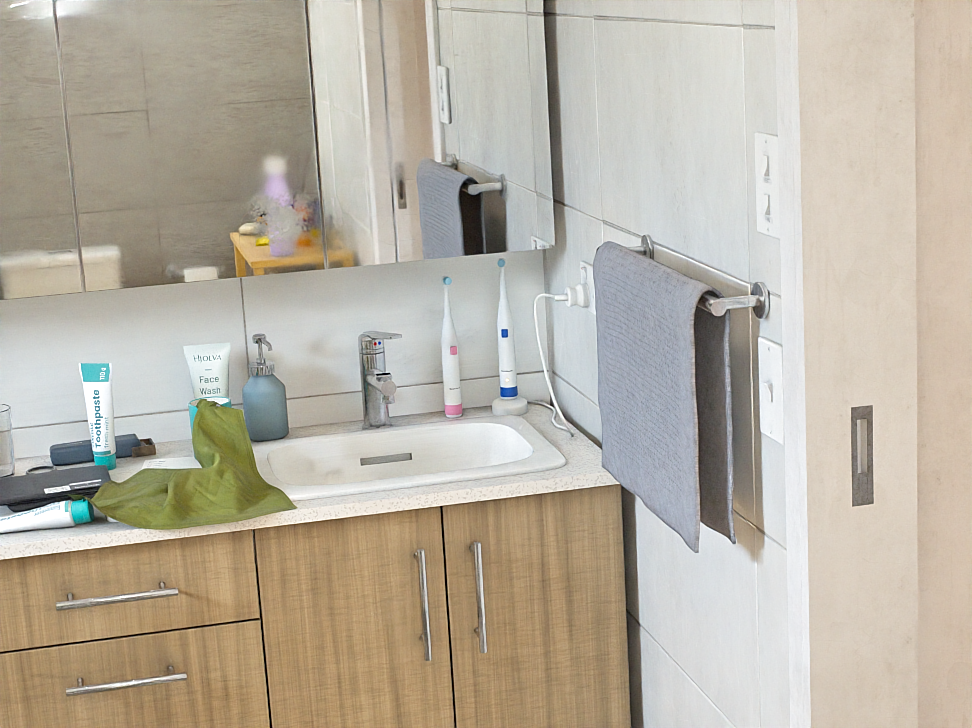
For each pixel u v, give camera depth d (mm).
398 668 2678
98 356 2943
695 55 2258
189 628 2595
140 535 2530
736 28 2113
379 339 2959
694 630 2502
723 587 2365
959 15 1995
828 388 1998
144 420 2982
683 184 2354
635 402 2372
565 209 2929
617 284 2390
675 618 2582
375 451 2945
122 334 2945
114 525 2551
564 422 2821
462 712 2716
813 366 1989
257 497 2626
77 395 2948
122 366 2956
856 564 2050
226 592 2594
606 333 2463
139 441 2909
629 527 2762
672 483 2258
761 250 2109
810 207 1951
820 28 1913
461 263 3053
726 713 2405
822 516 2028
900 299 1997
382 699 2682
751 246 2139
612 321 2433
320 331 3020
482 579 2635
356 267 3013
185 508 2576
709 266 2295
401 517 2632
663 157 2421
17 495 2658
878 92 1942
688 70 2289
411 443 2957
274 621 2619
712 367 2189
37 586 2528
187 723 2619
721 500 2214
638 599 2754
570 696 2752
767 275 2098
